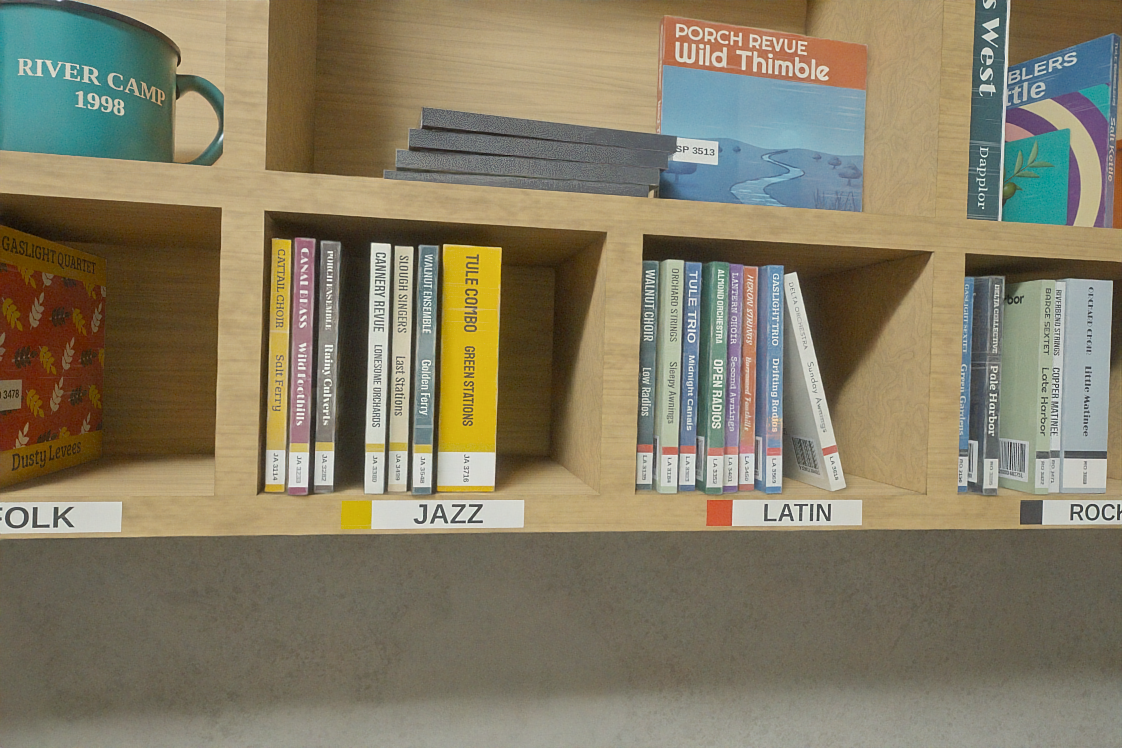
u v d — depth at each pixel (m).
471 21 0.557
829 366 0.551
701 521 0.419
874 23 0.509
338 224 0.411
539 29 0.565
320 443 0.386
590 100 0.573
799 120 0.500
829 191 0.506
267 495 0.379
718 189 0.487
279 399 0.385
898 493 0.446
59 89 0.390
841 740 0.620
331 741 0.550
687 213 0.416
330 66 0.540
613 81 0.576
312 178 0.381
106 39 0.399
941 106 0.442
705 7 0.588
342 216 0.388
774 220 0.424
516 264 0.555
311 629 0.547
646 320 0.421
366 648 0.554
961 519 0.447
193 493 0.379
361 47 0.543
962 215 0.445
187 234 0.463
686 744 0.597
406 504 0.390
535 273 0.567
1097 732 0.662
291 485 0.378
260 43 0.376
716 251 0.466
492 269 0.404
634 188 0.424
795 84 0.499
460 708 0.566
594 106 0.573
